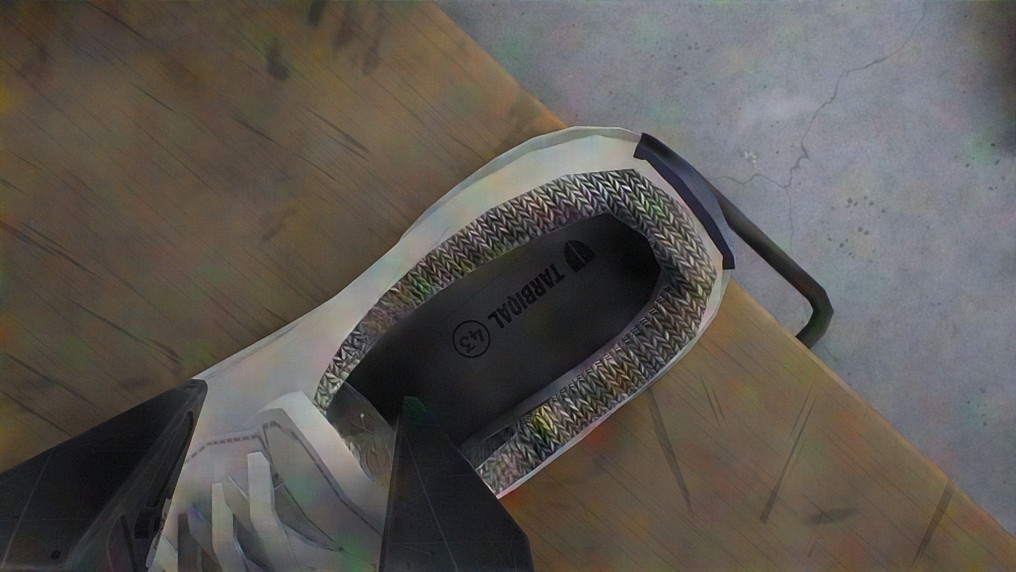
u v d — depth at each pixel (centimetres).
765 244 33.2
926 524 27.2
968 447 115.8
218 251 25.9
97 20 24.9
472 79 25.2
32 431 26.6
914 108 109.6
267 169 25.5
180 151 25.5
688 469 26.9
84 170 25.5
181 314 26.1
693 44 108.3
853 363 114.2
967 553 27.3
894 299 113.0
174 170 25.5
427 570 10.9
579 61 108.6
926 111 109.6
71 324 26.2
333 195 25.7
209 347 26.3
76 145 25.4
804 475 26.9
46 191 25.6
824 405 26.6
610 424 26.7
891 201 111.2
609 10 107.7
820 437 26.8
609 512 27.1
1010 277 112.7
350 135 25.4
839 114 109.6
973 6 107.9
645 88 109.1
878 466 26.9
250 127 25.4
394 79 25.2
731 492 27.0
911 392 114.8
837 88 109.2
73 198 25.6
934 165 110.6
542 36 108.1
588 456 26.8
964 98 109.4
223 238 25.8
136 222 25.7
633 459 26.8
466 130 25.4
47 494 11.4
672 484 27.0
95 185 25.6
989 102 109.5
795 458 26.9
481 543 11.7
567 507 27.1
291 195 25.7
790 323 113.4
